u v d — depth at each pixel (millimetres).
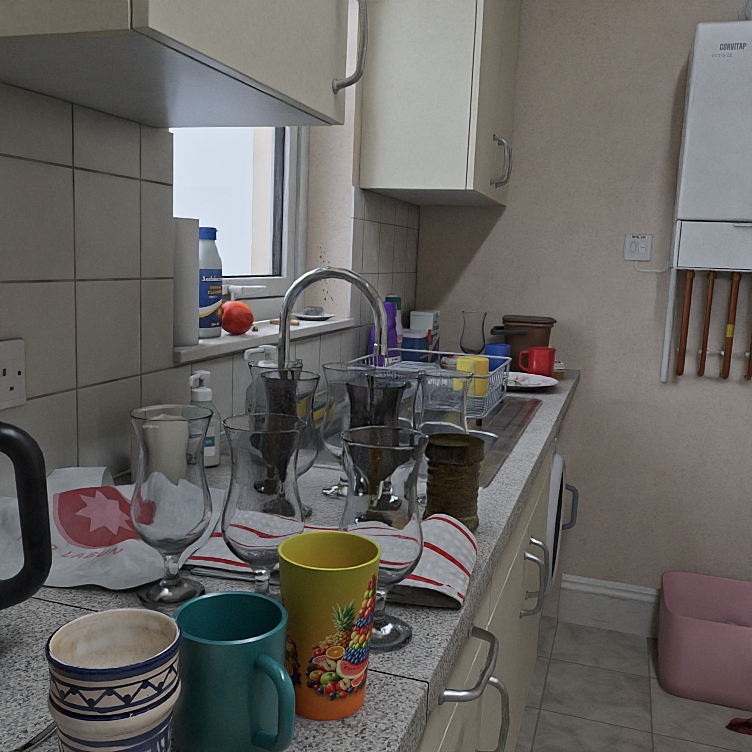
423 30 2032
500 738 1120
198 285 1388
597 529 2700
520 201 2638
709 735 2118
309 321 1981
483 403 1824
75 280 1067
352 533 640
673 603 2602
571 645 2588
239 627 592
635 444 2623
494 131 2274
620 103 2499
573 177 2574
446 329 2776
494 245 2684
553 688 2321
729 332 2426
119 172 1137
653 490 2624
